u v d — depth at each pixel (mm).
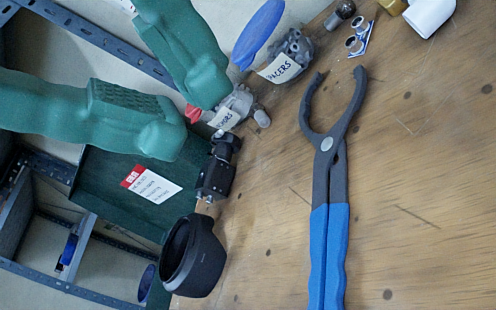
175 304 388
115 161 809
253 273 282
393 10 262
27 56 617
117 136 113
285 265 251
